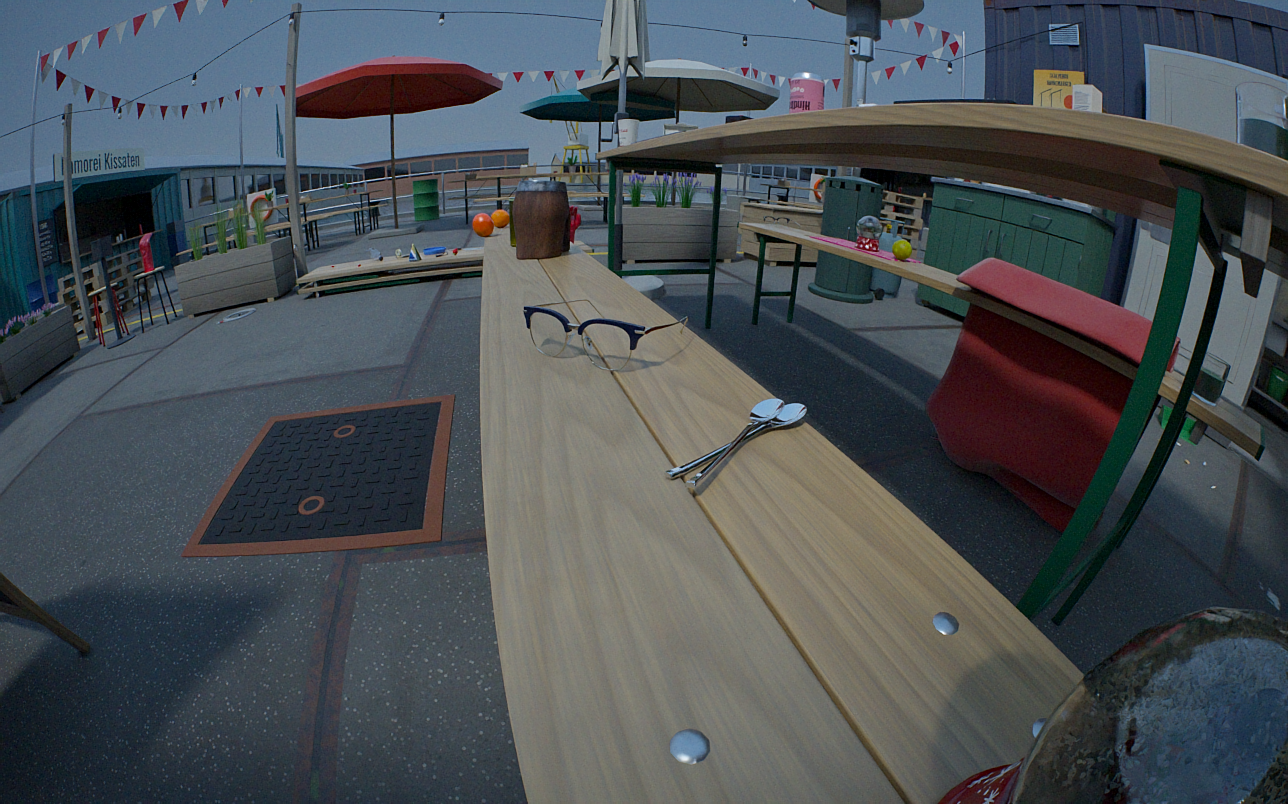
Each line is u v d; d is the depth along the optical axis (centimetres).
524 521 24.5
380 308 235.2
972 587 19.7
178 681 39.9
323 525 81.9
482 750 47.5
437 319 214.1
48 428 89.7
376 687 52.8
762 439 33.3
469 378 152.4
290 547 74.4
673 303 246.7
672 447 32.0
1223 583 51.7
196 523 73.5
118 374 147.4
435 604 69.4
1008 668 14.8
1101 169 27.6
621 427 34.2
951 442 107.1
